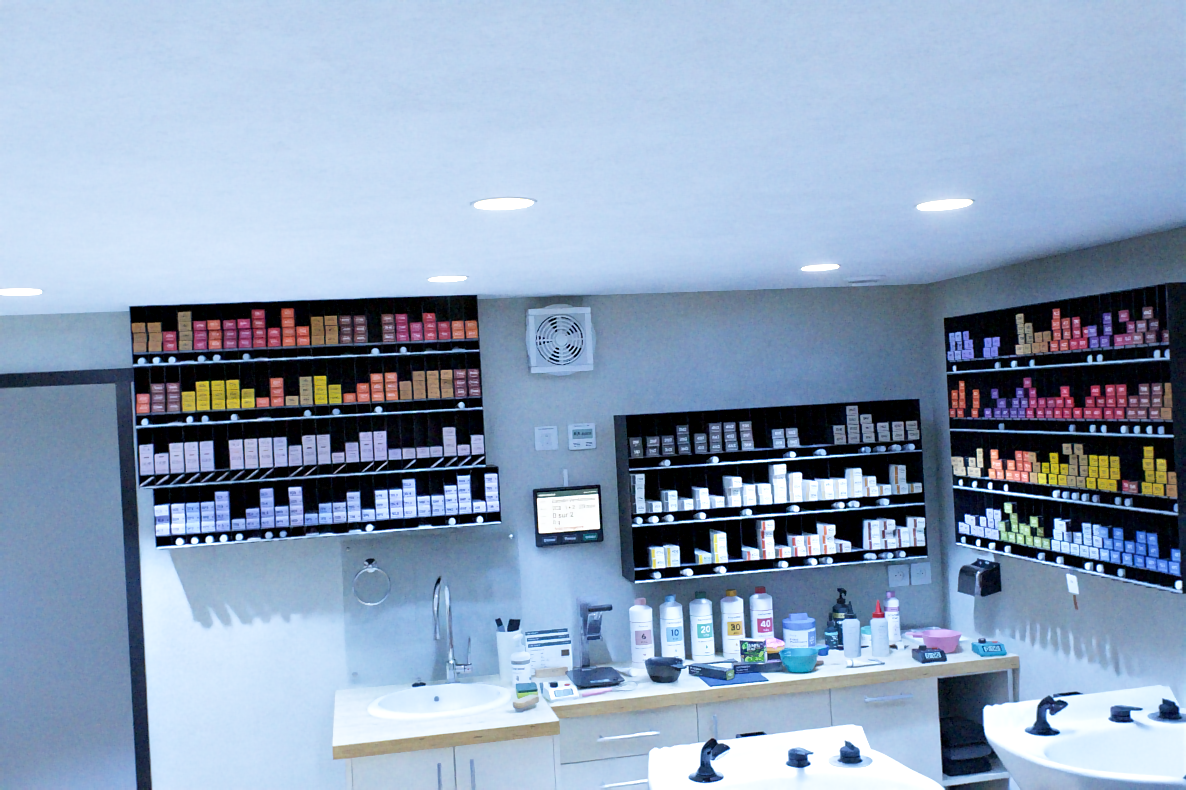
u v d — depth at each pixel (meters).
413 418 3.808
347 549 3.902
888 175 2.046
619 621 4.106
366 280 3.259
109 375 3.751
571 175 1.892
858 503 4.114
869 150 1.818
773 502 4.054
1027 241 3.165
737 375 4.208
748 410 4.074
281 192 1.906
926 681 3.836
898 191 2.223
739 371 4.210
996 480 3.671
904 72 1.371
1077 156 1.962
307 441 3.707
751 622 4.102
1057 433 3.296
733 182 2.034
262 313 3.699
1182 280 3.038
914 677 3.800
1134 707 2.813
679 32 1.174
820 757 2.697
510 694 3.670
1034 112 1.616
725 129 1.620
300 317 3.889
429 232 2.427
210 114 1.394
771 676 3.776
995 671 3.911
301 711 3.876
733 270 3.515
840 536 4.191
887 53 1.289
